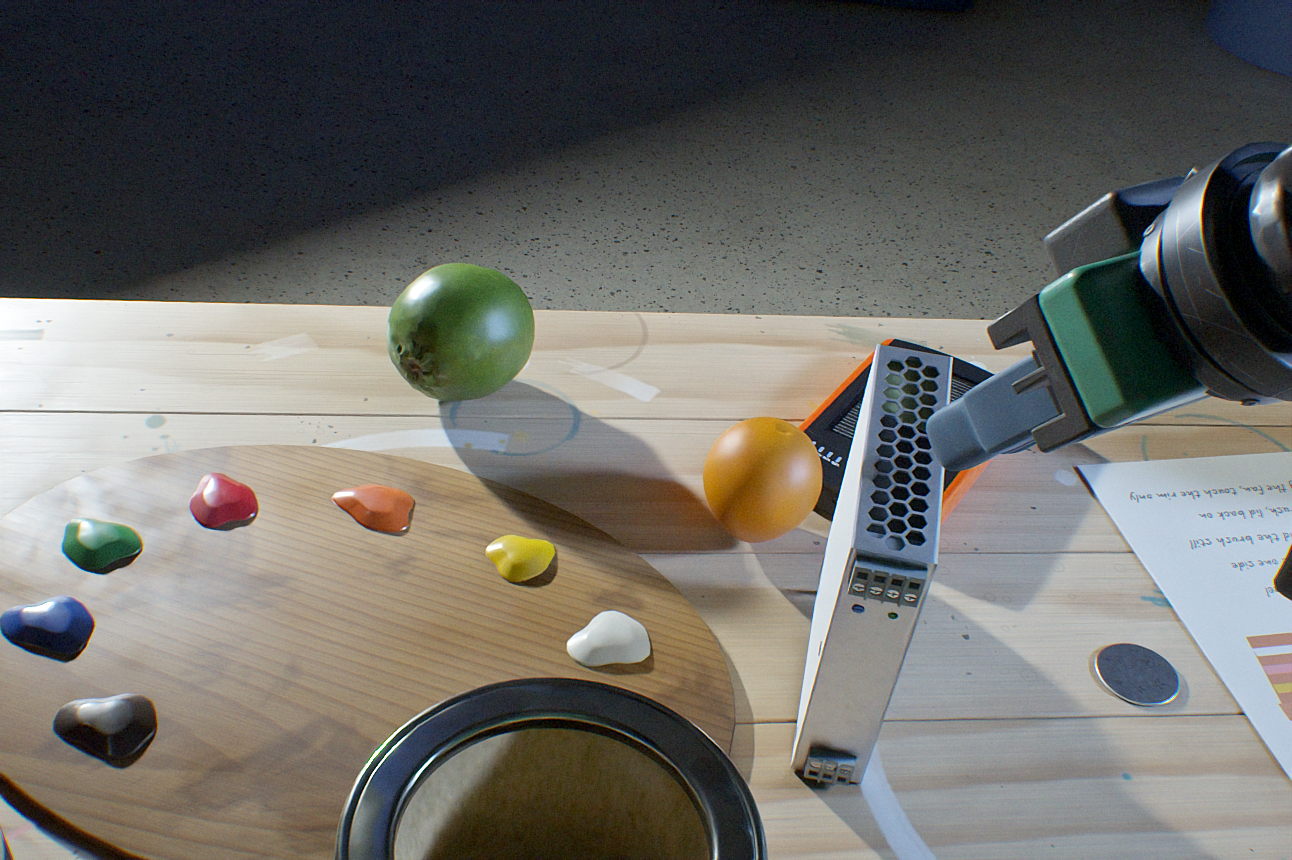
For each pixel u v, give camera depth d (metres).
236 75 2.609
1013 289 2.253
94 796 0.455
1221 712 0.535
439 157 2.428
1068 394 0.322
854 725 0.468
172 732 0.478
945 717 0.521
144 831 0.446
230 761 0.471
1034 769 0.505
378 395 0.643
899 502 0.418
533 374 0.667
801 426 0.627
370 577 0.545
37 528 0.549
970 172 2.570
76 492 0.568
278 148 2.400
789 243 2.303
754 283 2.194
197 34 2.736
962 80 2.902
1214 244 0.294
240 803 0.458
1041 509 0.622
